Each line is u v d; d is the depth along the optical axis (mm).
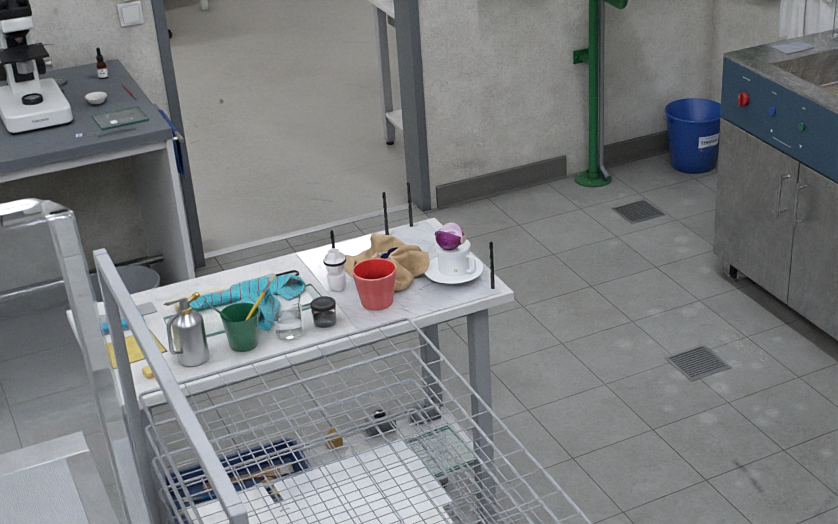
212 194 5745
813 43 4727
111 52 4640
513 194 5720
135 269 4559
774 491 3915
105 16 4577
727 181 4827
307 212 5582
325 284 3288
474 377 3384
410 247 3320
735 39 5821
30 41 4146
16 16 3954
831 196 4304
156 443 2978
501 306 4879
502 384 4426
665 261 5175
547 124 5722
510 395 4368
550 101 5678
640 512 3835
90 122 4132
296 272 3342
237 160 6061
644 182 5816
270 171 5952
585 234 5383
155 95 4787
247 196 5724
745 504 3863
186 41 7529
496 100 5537
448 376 4471
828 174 4290
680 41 5896
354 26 7739
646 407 4301
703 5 5874
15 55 4017
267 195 5731
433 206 5604
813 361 4534
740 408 4292
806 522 3790
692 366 4510
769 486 3936
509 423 4229
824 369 4490
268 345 3044
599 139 5756
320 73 7053
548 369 4504
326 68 7120
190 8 8068
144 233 4994
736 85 4624
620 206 5601
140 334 2311
